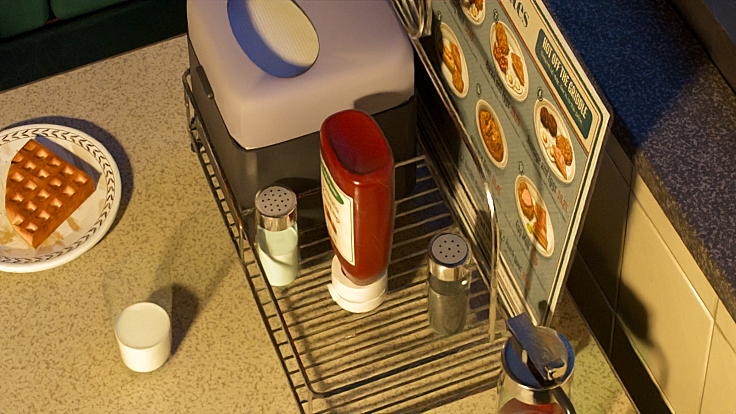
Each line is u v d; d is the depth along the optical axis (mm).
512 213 1751
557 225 1670
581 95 1603
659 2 1802
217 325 1835
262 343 1821
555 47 1636
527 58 1687
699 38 1768
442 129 1874
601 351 1811
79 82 2047
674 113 1710
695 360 1724
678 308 1730
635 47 1764
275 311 1723
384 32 1785
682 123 1702
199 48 1813
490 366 1801
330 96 1753
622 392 1780
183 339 1825
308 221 1845
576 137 1619
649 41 1769
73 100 2030
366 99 1772
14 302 1856
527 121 1701
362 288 1771
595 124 1586
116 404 1778
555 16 1792
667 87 1730
